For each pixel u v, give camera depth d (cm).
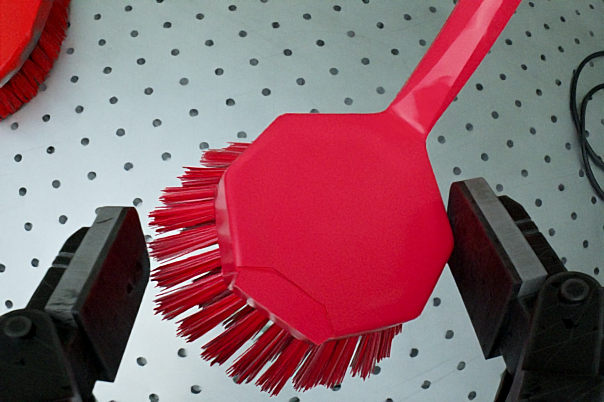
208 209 9.8
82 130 31.0
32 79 31.9
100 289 7.5
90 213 27.7
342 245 8.4
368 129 10.5
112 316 7.8
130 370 22.0
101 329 7.2
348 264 8.1
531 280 5.8
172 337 23.3
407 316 7.5
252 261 7.7
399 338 22.7
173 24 35.9
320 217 8.7
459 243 8.6
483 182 8.8
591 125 29.6
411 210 9.3
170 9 36.7
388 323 7.3
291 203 8.8
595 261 23.5
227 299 8.6
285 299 7.3
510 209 8.2
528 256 6.3
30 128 31.0
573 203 26.3
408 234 8.8
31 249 26.2
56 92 32.7
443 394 20.1
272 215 8.5
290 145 9.7
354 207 9.1
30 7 31.4
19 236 26.6
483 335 6.6
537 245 6.9
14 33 30.2
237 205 8.5
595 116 30.0
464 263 8.2
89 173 29.4
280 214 8.6
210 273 9.9
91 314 6.9
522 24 35.3
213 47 34.6
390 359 21.9
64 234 26.9
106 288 7.8
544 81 32.1
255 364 8.3
